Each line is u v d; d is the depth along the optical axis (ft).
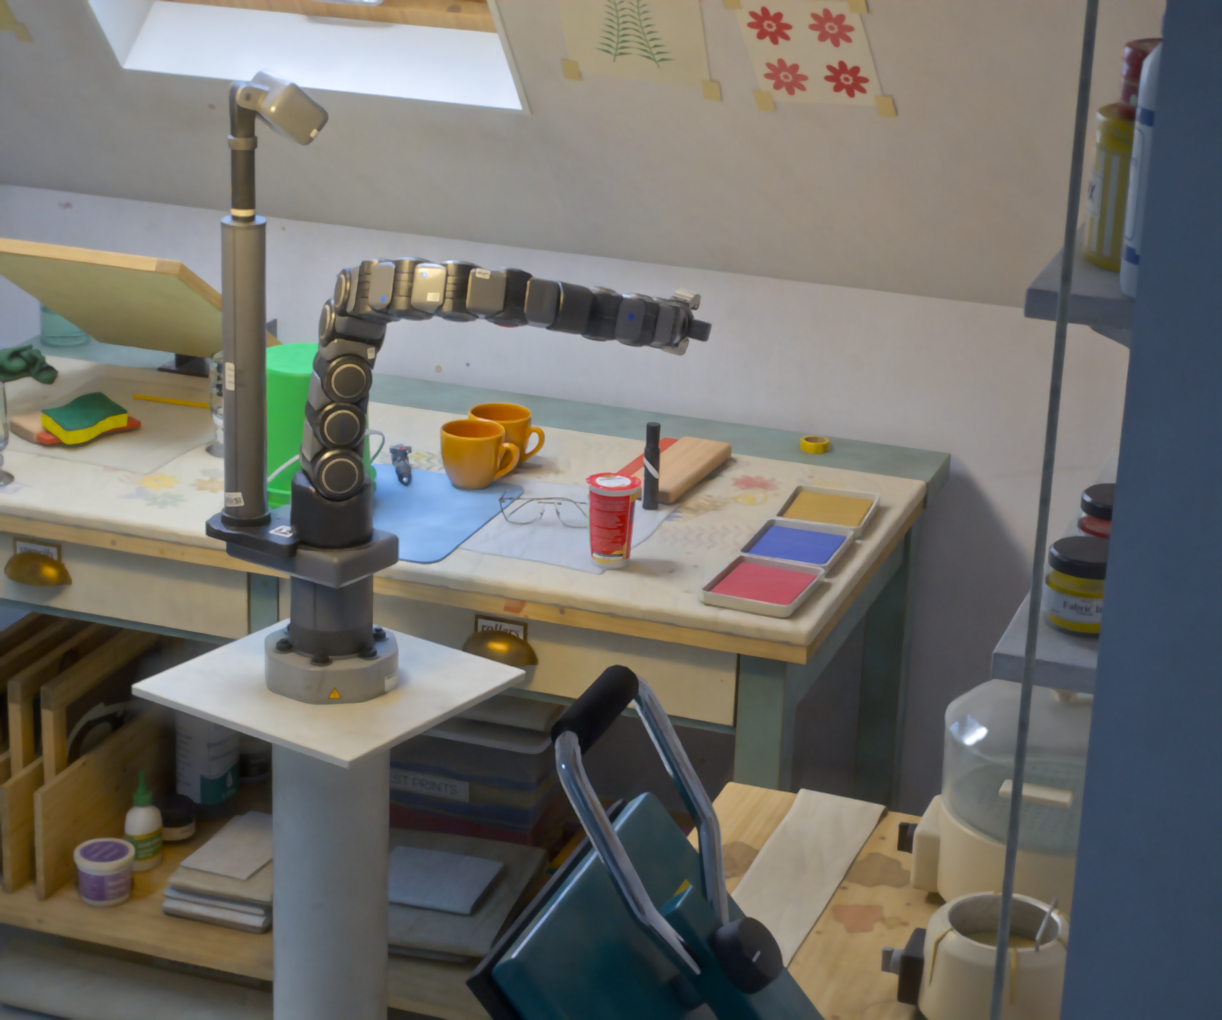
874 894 9.261
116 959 13.166
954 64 11.326
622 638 11.068
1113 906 4.460
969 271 12.549
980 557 13.131
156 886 12.981
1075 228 4.383
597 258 13.329
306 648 10.514
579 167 12.725
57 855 12.847
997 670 6.604
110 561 11.803
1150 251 4.108
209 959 12.360
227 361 10.289
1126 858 4.426
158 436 12.685
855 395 13.093
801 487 12.187
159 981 12.977
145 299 12.521
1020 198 11.973
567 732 6.007
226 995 12.875
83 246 14.299
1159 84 4.027
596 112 12.320
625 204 12.877
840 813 9.824
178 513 11.687
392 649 10.622
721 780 13.987
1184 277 4.103
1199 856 4.382
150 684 10.582
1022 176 11.836
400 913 12.405
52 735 12.805
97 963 13.106
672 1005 6.269
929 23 11.150
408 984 12.179
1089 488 7.169
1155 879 4.420
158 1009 12.910
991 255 12.395
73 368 13.686
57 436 12.445
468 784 13.309
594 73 12.077
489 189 13.094
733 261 13.027
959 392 12.910
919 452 12.930
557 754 5.979
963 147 11.781
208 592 11.680
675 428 13.148
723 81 11.864
